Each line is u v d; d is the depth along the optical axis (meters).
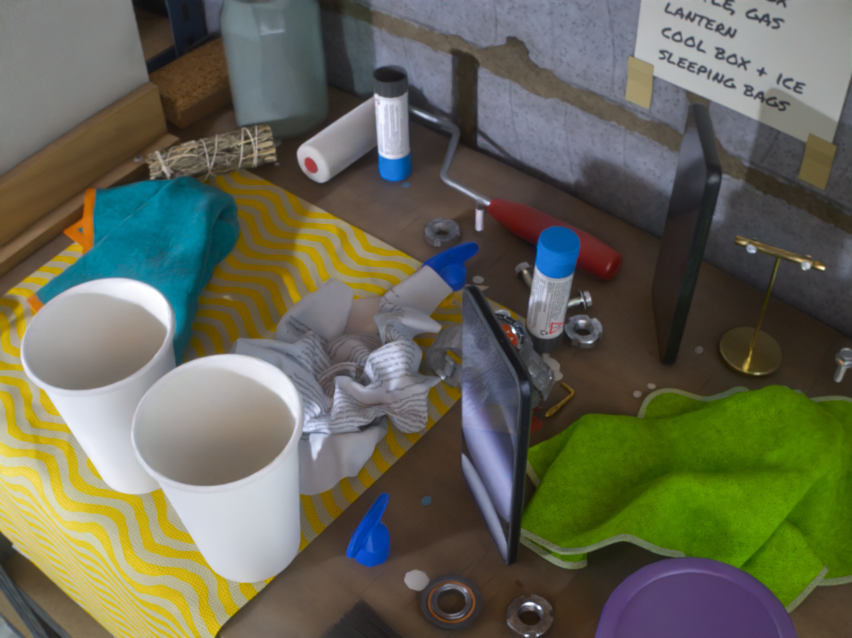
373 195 0.806
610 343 0.707
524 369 0.478
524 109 0.785
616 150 0.753
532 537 0.597
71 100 0.764
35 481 0.646
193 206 0.763
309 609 0.590
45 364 0.584
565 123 0.768
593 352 0.702
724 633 0.489
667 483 0.588
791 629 0.486
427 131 0.856
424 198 0.802
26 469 0.650
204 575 0.602
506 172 0.820
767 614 0.494
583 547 0.586
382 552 0.598
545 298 0.659
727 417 0.626
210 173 0.807
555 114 0.768
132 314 0.605
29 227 0.780
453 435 0.662
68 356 0.605
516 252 0.763
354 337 0.687
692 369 0.692
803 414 0.612
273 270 0.756
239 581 0.598
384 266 0.755
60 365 0.600
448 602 0.591
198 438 0.582
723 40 0.624
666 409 0.668
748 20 0.602
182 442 0.573
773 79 0.620
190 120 0.867
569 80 0.736
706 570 0.509
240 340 0.645
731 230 0.731
